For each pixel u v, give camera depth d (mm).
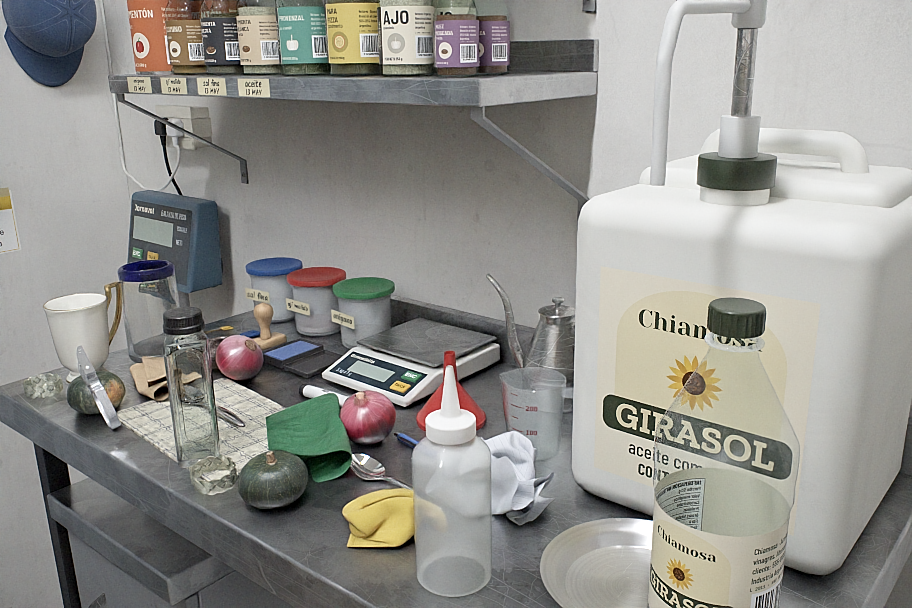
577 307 816
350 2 1009
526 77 945
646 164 1051
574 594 714
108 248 1900
